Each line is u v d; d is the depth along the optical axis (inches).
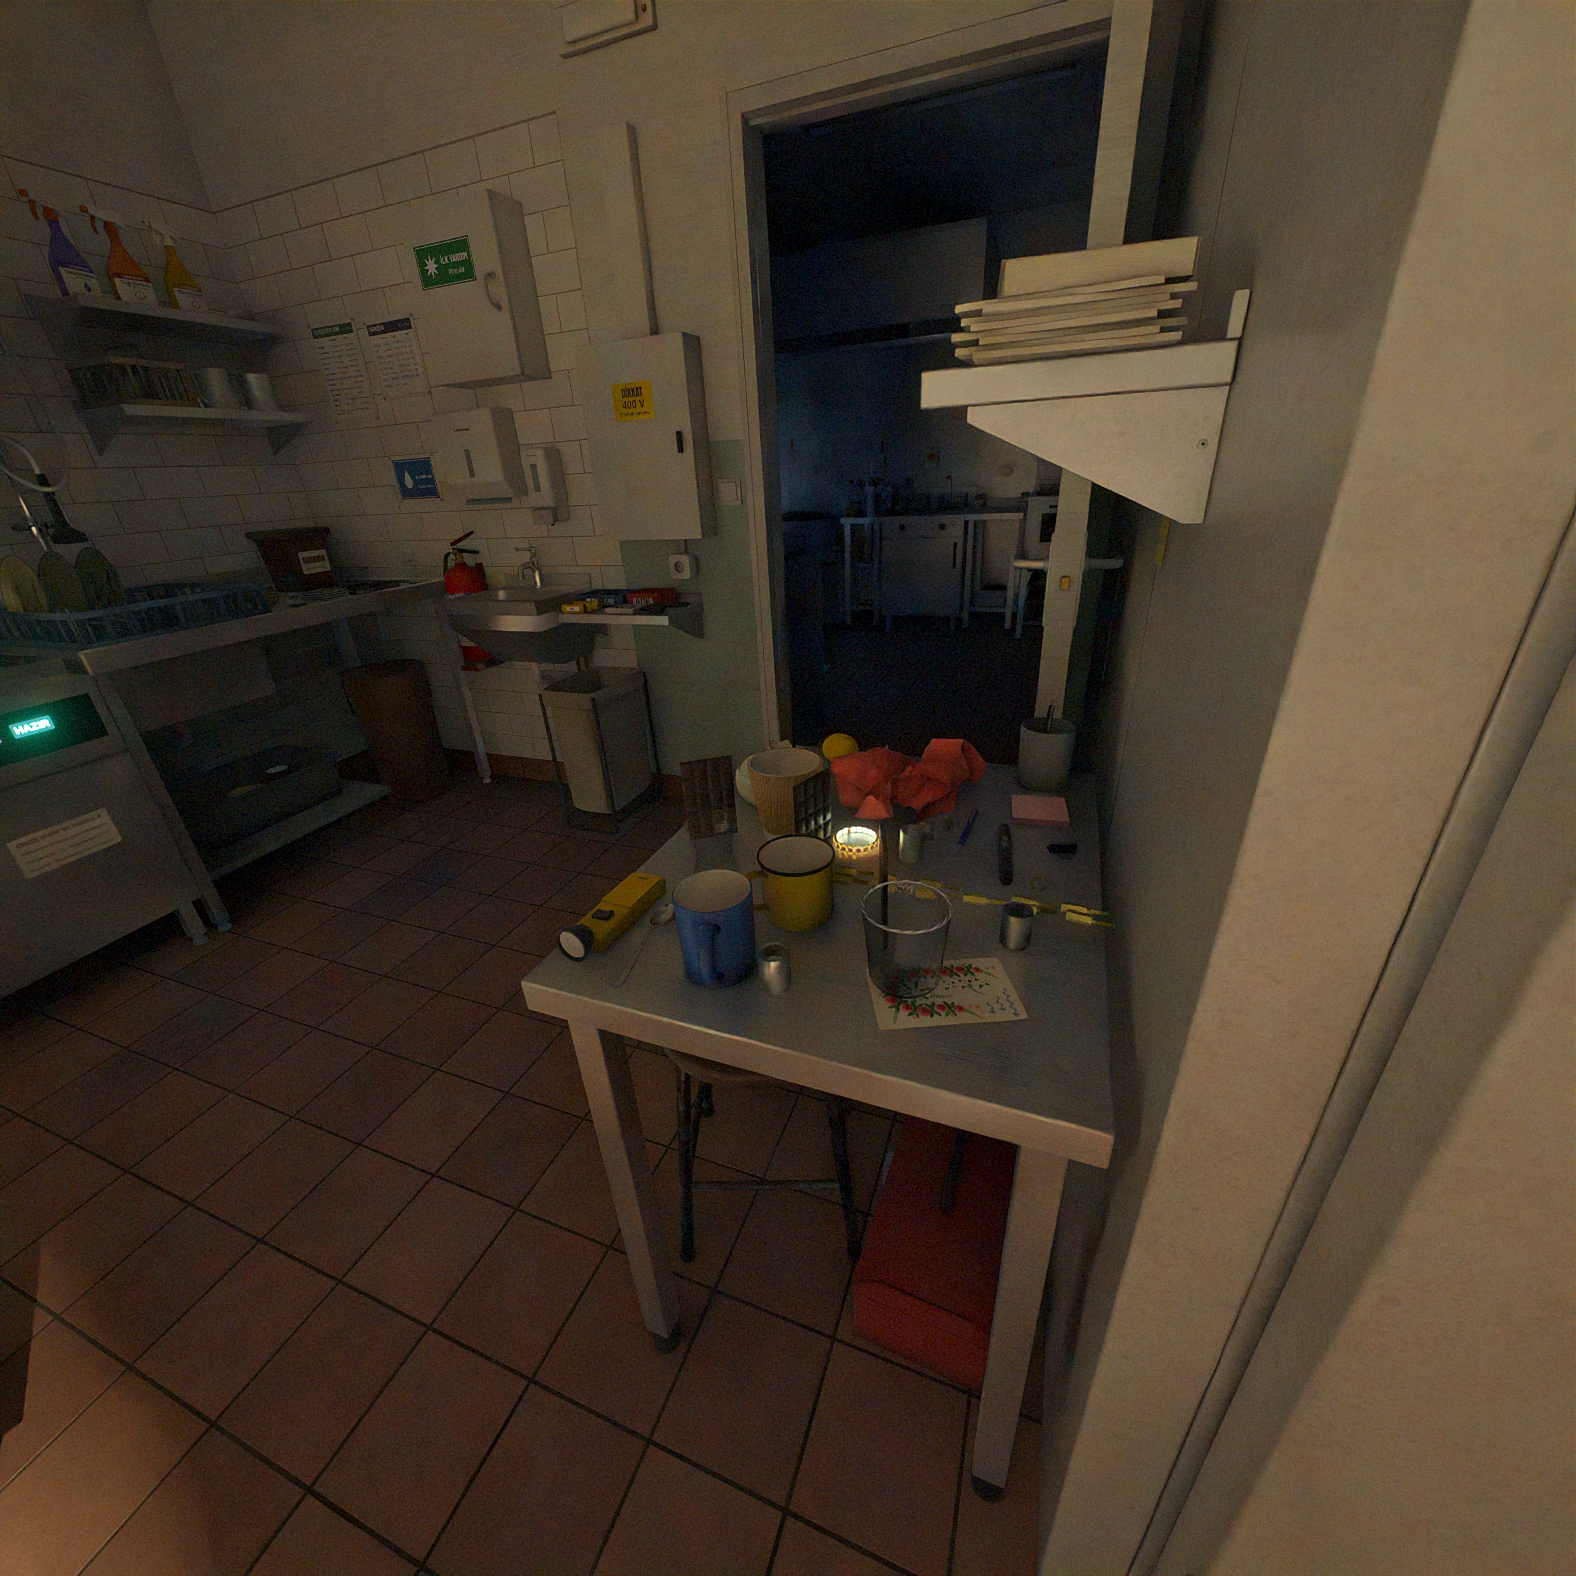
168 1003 71.83
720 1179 50.66
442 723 123.49
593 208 78.26
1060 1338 33.59
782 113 69.79
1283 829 13.85
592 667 103.95
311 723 117.49
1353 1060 15.37
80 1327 43.74
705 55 68.53
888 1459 35.89
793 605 109.30
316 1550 33.89
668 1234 47.19
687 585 94.19
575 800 101.04
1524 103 8.97
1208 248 28.21
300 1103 59.06
